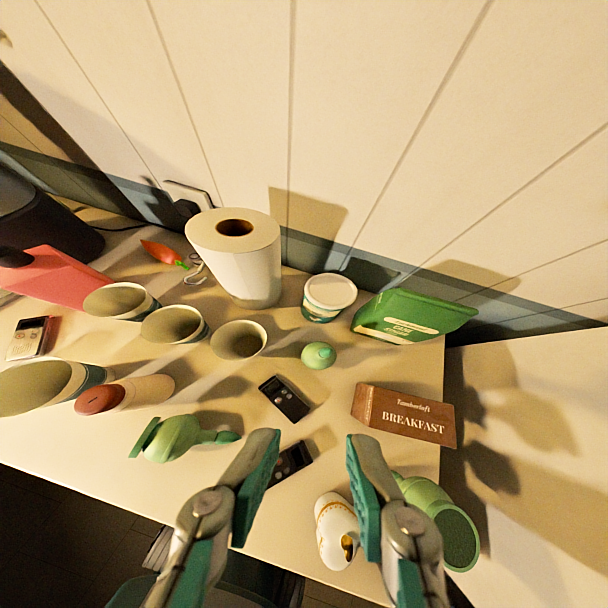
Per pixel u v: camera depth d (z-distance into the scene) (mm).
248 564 368
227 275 257
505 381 372
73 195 500
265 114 210
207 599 258
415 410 274
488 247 275
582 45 123
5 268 254
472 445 367
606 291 282
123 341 336
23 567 652
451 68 146
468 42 135
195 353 342
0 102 301
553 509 244
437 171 210
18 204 296
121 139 296
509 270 300
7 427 256
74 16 184
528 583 233
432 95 162
